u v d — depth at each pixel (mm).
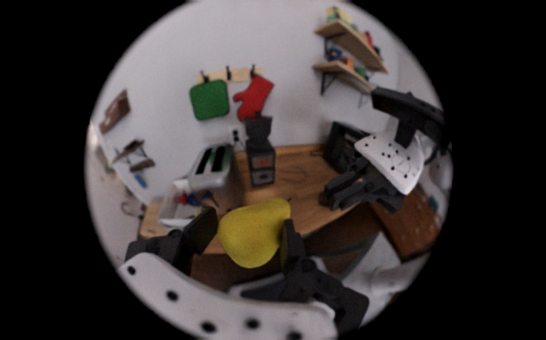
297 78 410
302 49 290
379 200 64
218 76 313
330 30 141
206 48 202
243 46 248
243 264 58
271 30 201
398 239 422
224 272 644
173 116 356
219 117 458
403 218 453
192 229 51
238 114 445
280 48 283
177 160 519
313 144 707
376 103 73
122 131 193
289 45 272
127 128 214
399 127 53
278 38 240
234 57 279
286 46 276
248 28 178
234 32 181
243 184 483
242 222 73
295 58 328
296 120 585
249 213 84
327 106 555
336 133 494
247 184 483
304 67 368
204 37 153
